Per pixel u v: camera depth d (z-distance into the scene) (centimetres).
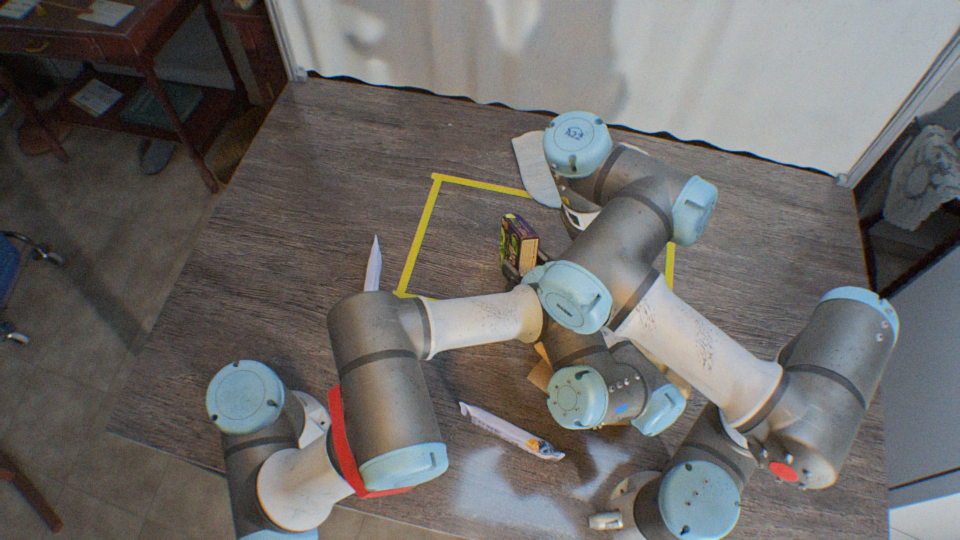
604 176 49.4
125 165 202.4
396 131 108.5
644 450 79.2
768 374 40.3
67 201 193.3
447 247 95.5
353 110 111.1
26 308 170.4
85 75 198.9
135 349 165.3
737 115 101.1
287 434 61.7
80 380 159.1
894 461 101.5
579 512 74.7
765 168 107.2
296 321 87.7
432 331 51.2
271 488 53.3
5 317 168.3
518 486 76.3
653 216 45.2
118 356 163.9
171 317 87.2
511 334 56.4
